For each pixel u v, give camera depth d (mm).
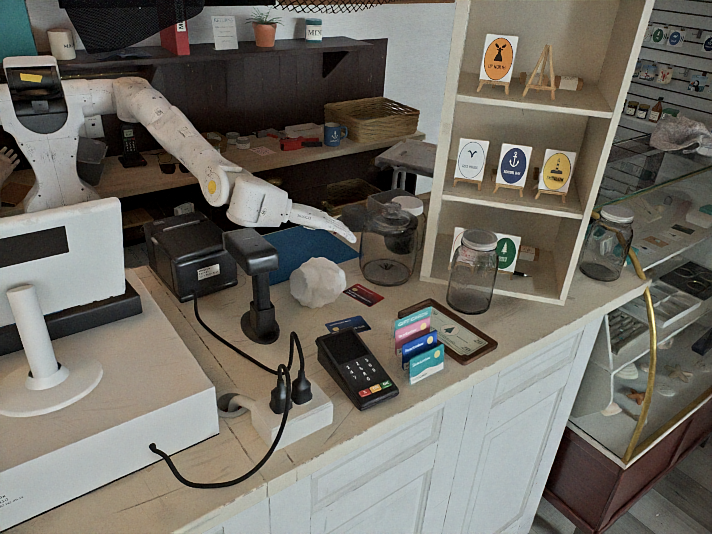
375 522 1229
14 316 756
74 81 1490
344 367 989
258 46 2465
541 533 1967
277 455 872
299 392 886
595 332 1503
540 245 1483
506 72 1122
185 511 779
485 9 1243
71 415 783
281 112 2843
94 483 793
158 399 818
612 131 1076
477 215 1486
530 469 1684
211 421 877
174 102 2497
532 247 1454
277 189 1193
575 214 1175
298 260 1381
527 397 1424
